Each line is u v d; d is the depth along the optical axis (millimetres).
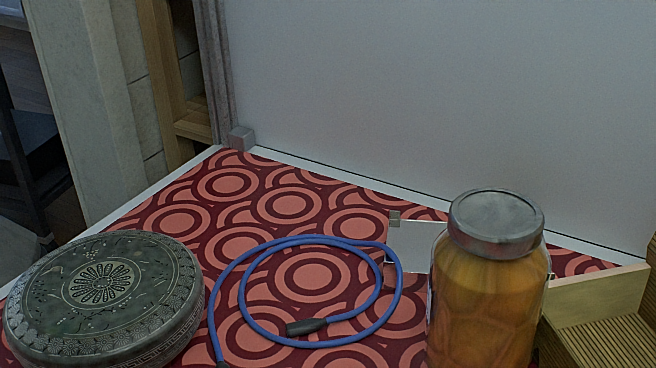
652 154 636
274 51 838
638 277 593
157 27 992
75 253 627
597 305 602
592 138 662
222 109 901
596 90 636
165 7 995
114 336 532
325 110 840
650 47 588
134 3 991
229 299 663
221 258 720
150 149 1108
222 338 617
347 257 714
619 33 598
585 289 585
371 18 736
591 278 581
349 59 780
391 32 730
